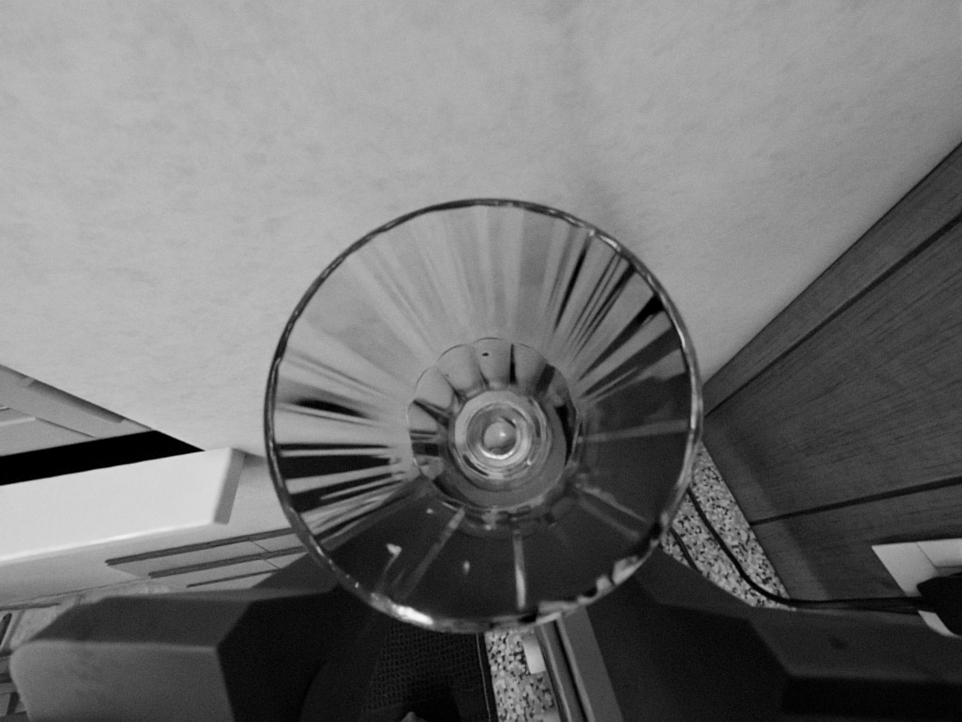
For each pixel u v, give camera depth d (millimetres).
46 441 360
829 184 213
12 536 361
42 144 137
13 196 151
